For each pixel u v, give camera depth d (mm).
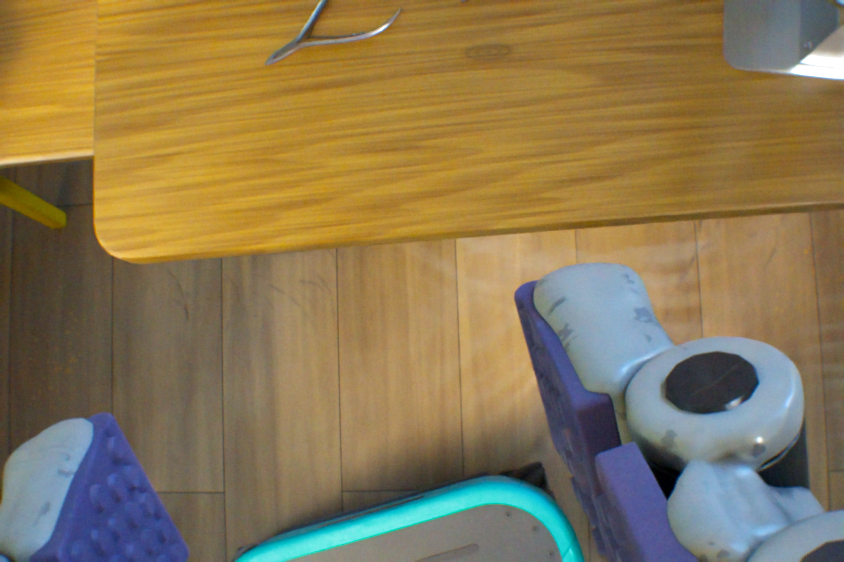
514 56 648
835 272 1344
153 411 1398
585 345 86
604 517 73
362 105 652
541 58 646
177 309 1415
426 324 1382
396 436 1364
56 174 1461
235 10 669
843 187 618
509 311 1375
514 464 1346
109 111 667
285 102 657
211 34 668
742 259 1357
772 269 1352
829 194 618
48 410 1411
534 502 1103
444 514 1108
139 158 660
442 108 647
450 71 650
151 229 652
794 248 1353
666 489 75
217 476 1377
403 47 655
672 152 630
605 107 638
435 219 637
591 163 634
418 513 1111
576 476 91
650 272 1366
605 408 80
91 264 1436
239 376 1394
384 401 1372
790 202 620
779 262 1352
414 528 1107
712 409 72
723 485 68
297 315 1399
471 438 1355
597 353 84
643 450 75
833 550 56
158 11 674
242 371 1395
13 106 993
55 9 1005
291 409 1382
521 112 642
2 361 1428
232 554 1360
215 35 668
